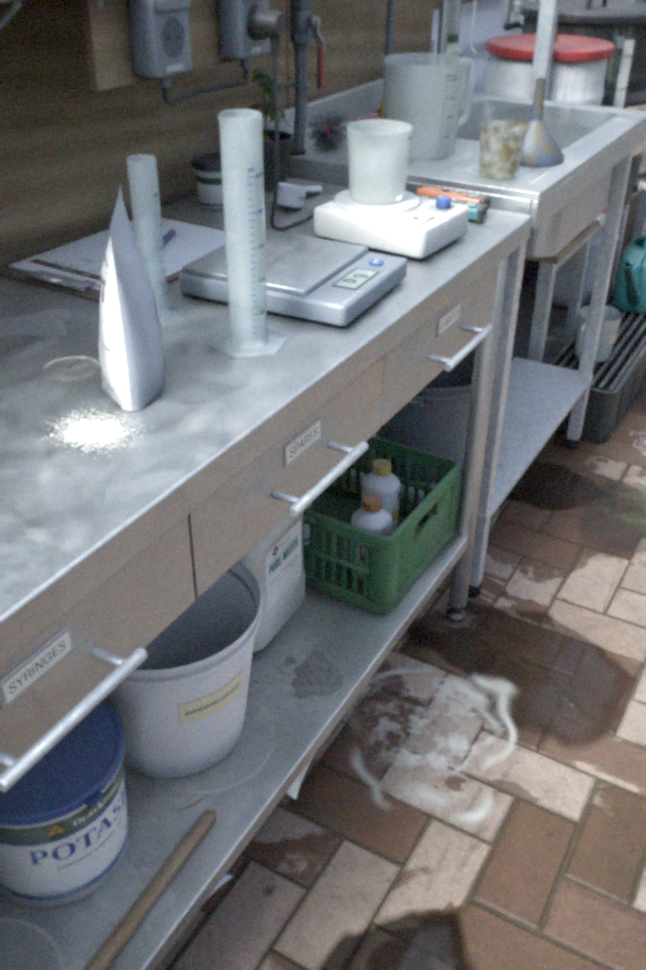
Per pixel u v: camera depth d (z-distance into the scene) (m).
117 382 0.915
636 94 2.581
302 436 1.052
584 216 2.009
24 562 0.718
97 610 0.803
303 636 1.578
